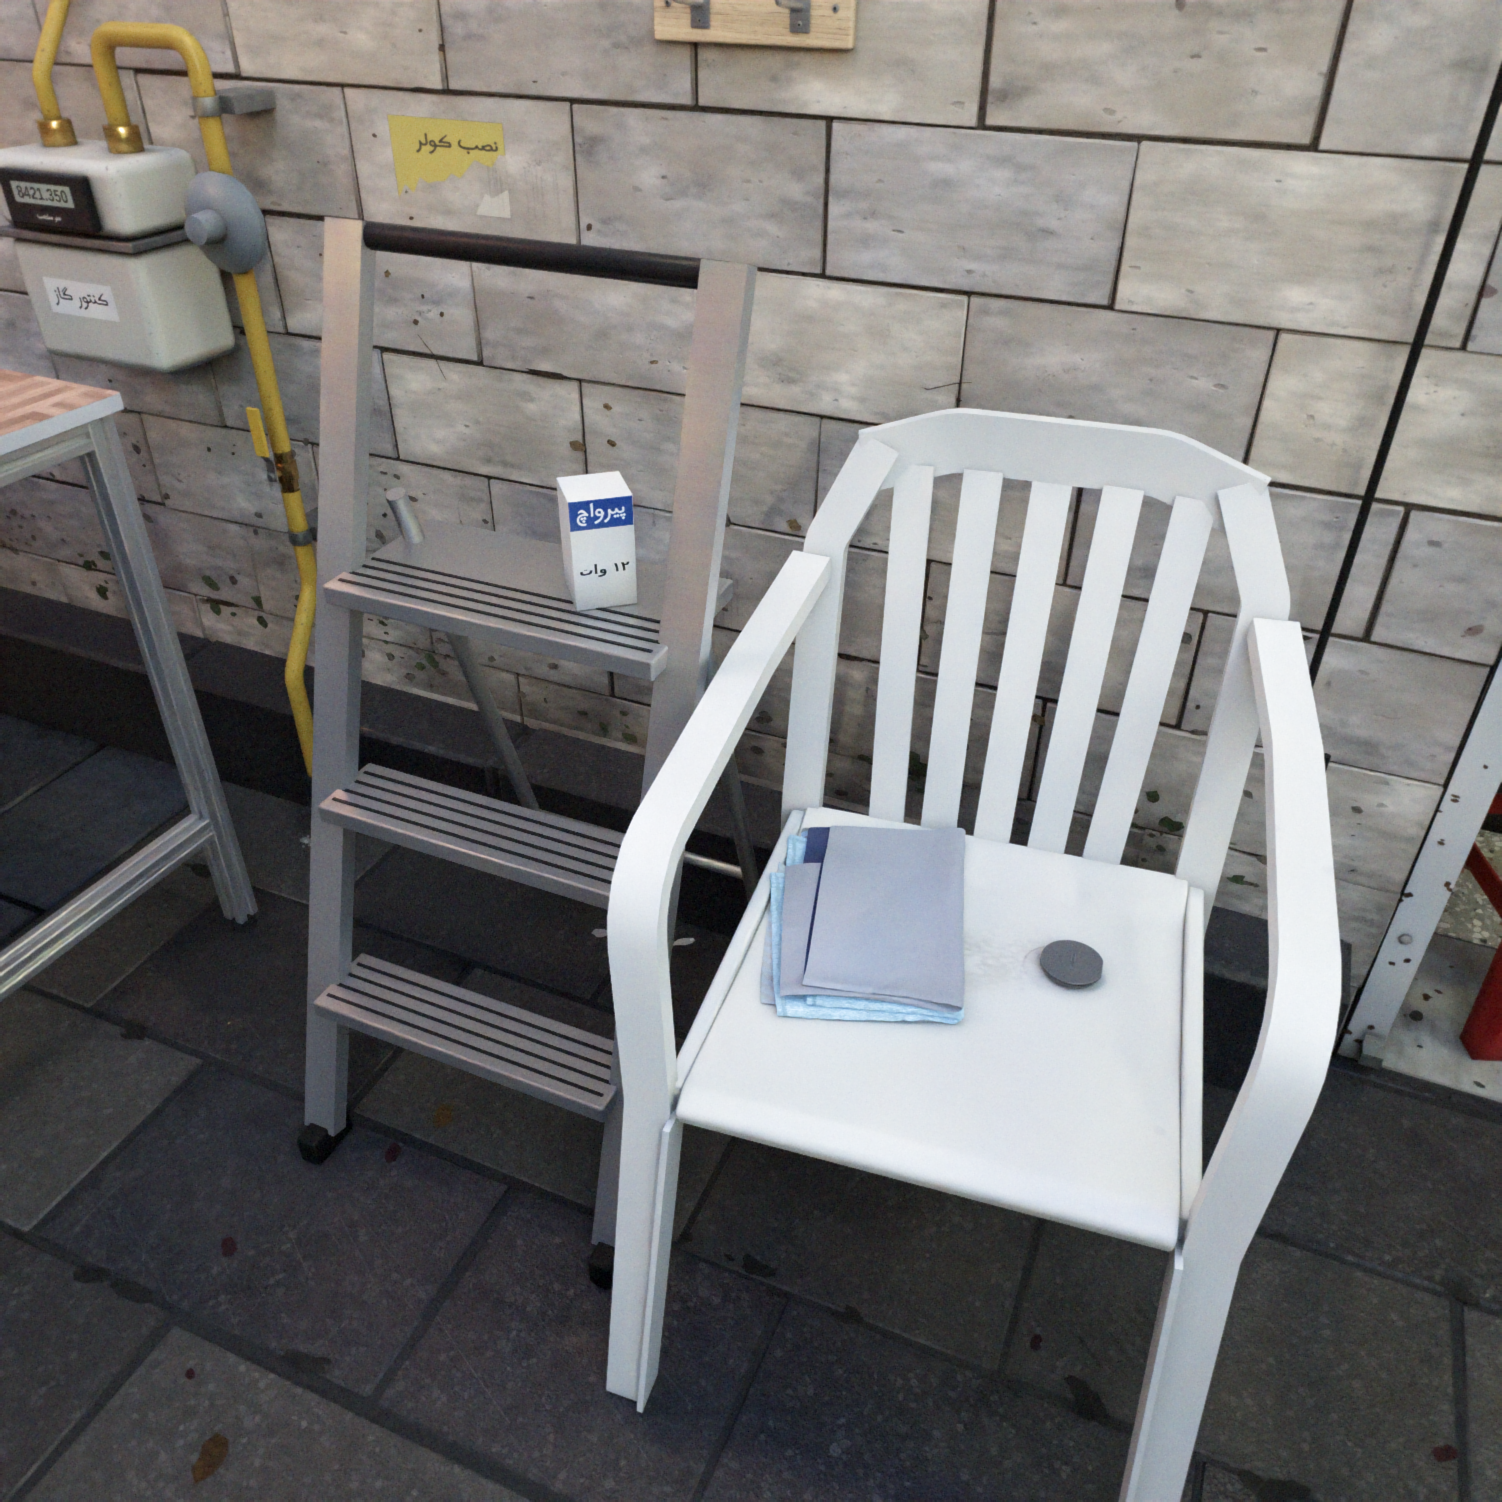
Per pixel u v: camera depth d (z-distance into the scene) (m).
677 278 1.060
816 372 1.424
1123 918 1.238
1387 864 1.462
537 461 1.653
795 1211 1.435
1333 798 1.445
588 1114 1.283
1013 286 1.287
